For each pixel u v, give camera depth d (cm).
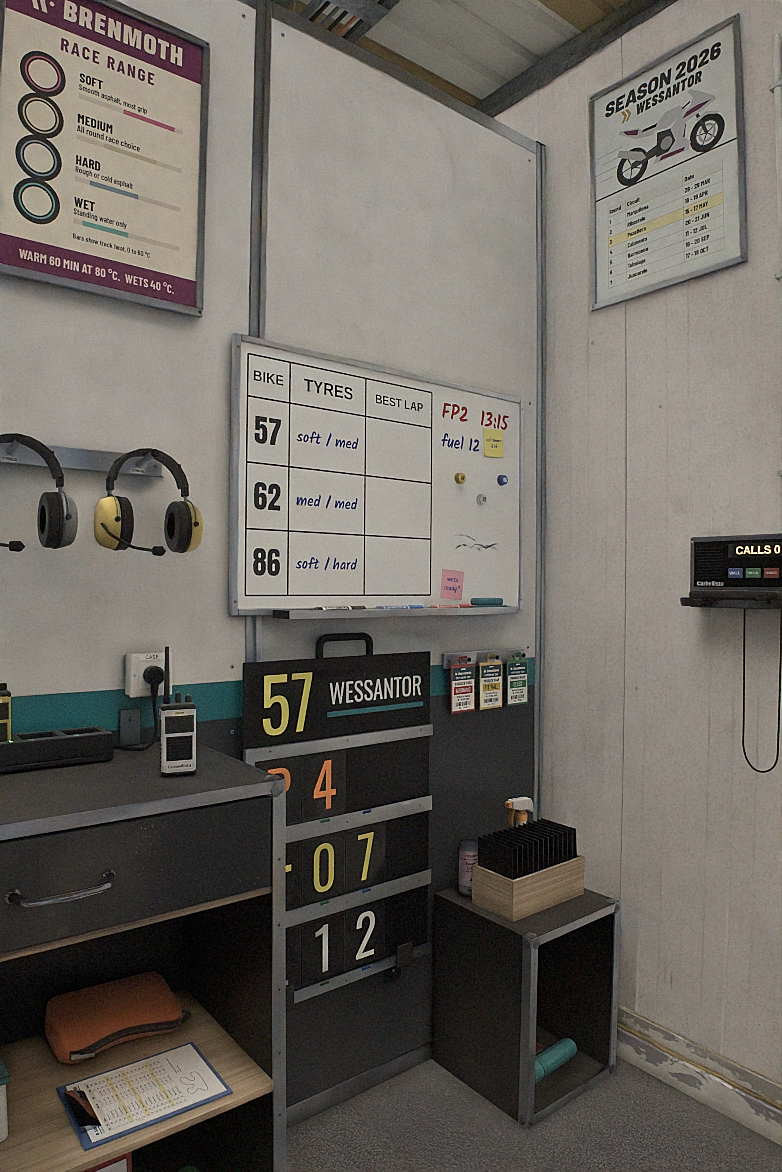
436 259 195.0
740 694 174.5
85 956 139.1
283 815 121.6
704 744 181.6
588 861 208.3
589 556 209.1
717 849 178.2
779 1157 157.1
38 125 133.3
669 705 189.1
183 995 148.8
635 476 197.4
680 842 186.1
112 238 142.2
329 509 172.7
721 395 178.3
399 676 183.3
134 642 147.0
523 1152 161.0
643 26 194.1
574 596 213.3
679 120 185.5
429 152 193.3
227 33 157.5
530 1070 168.8
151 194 146.8
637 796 196.2
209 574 156.7
